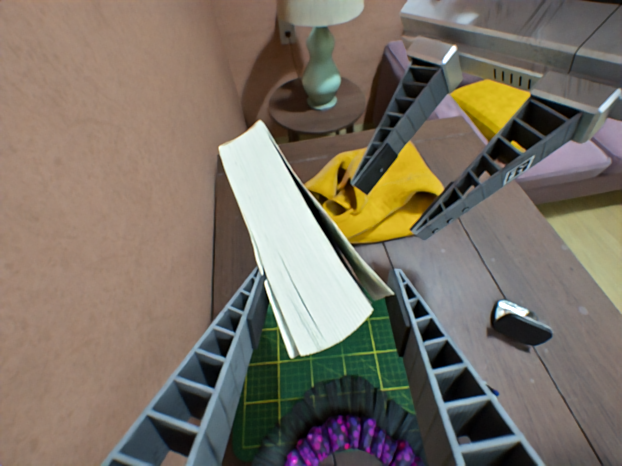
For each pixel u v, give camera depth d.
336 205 0.532
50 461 0.180
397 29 1.321
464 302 0.451
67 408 0.198
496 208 0.550
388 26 1.303
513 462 0.067
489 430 0.075
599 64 0.106
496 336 0.421
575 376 0.387
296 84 1.313
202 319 0.466
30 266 0.190
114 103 0.323
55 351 0.197
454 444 0.064
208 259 0.548
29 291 0.186
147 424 0.071
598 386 0.379
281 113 1.193
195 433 0.068
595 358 0.398
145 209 0.349
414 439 0.353
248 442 0.363
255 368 0.412
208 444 0.070
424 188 0.485
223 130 0.913
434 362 0.096
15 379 0.168
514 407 0.371
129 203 0.317
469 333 0.425
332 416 0.370
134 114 0.364
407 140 0.171
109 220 0.278
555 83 0.114
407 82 0.158
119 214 0.296
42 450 0.177
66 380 0.201
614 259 1.268
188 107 0.592
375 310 0.449
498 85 1.130
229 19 1.171
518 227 0.523
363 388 0.385
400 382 0.392
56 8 0.257
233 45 1.255
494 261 0.488
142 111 0.387
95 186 0.267
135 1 0.426
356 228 0.476
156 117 0.428
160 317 0.340
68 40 0.266
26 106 0.208
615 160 1.073
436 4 0.148
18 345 0.173
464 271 0.481
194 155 0.575
